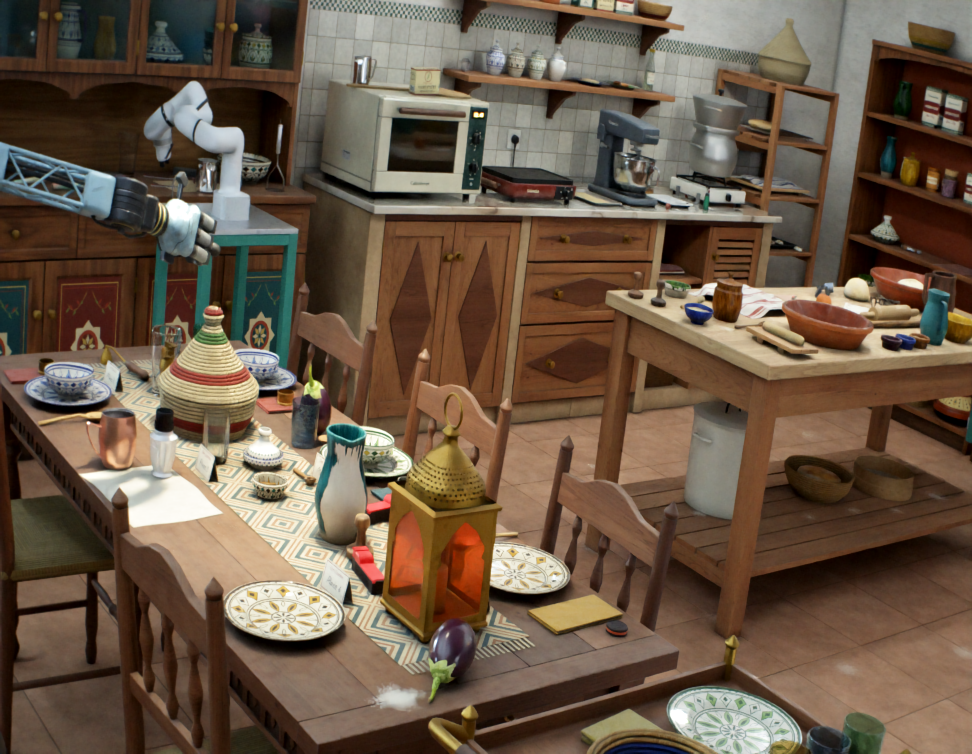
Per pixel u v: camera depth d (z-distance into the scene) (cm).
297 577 276.5
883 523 551.5
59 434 322.7
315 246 609.6
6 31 505.4
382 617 266.8
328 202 598.6
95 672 350.4
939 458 730.3
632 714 231.8
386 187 580.3
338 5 601.6
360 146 582.8
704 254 713.5
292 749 241.0
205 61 535.7
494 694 247.5
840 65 830.7
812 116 830.3
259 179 568.9
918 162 772.0
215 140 494.7
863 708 450.8
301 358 625.6
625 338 513.5
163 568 234.6
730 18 763.1
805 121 827.2
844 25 825.6
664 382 727.0
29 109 520.2
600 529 307.8
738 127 774.8
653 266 689.0
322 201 602.6
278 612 259.2
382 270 584.1
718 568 486.1
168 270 533.5
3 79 509.6
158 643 408.9
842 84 830.8
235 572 273.2
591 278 664.3
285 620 256.7
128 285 523.6
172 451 308.7
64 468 310.9
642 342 508.7
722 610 482.9
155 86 554.0
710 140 722.0
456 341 621.5
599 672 262.6
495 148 680.7
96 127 541.5
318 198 605.2
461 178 604.7
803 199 768.4
